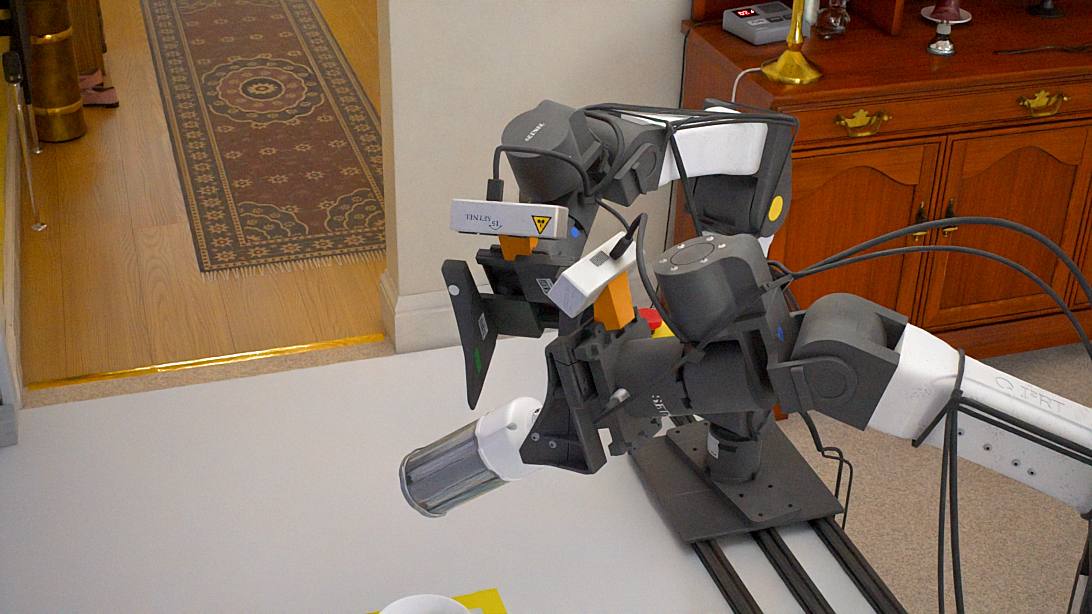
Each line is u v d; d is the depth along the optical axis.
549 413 1.060
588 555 1.602
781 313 0.981
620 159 1.202
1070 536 2.815
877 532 2.817
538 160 1.156
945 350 0.958
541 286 1.159
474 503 1.680
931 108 2.911
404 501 1.681
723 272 0.950
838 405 0.953
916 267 3.100
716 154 1.367
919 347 0.952
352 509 1.665
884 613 1.514
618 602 1.535
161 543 1.605
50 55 4.265
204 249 3.789
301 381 1.900
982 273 3.176
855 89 2.806
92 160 4.286
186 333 3.426
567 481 1.720
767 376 0.984
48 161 4.275
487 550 1.606
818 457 3.034
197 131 4.475
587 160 1.199
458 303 1.173
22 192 4.086
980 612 2.619
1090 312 3.318
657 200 3.398
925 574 2.709
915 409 0.941
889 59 2.953
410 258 3.271
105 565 1.570
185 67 4.963
